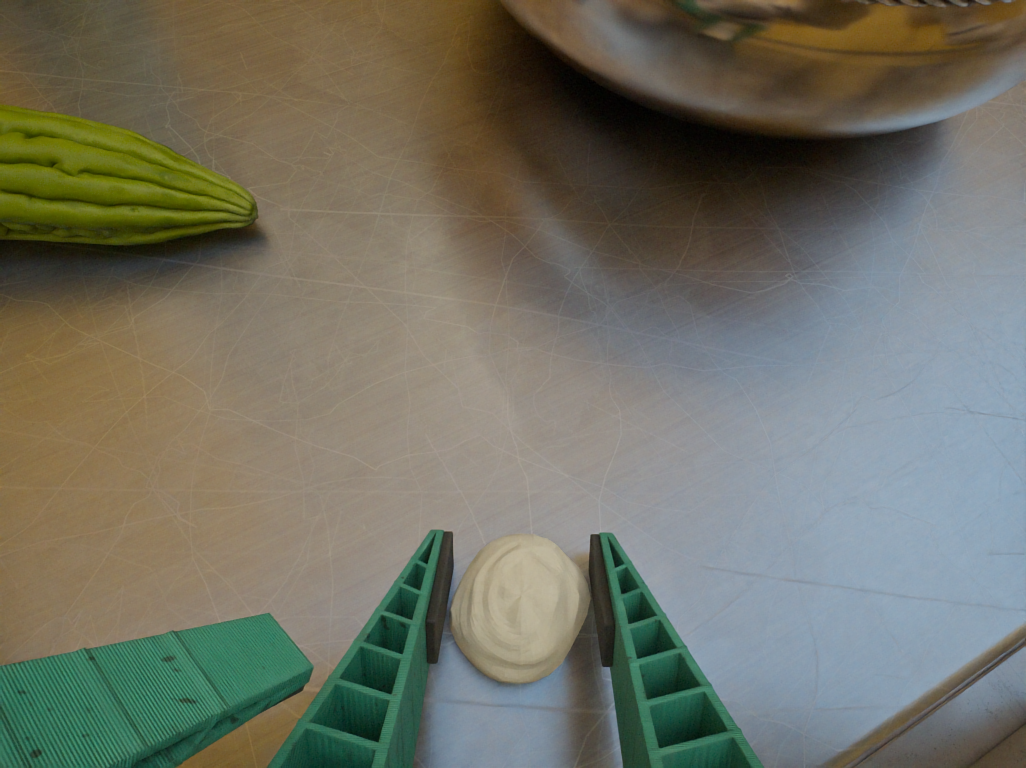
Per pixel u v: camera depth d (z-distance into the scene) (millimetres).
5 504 170
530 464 181
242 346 192
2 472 174
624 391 191
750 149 233
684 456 183
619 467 181
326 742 99
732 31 170
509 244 211
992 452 188
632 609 136
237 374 188
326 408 185
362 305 200
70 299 197
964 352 201
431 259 208
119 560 166
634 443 185
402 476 178
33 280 199
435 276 205
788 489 181
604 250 212
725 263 212
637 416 188
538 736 153
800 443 187
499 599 142
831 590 170
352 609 163
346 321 197
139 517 170
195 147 223
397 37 250
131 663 79
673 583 169
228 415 183
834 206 224
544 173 224
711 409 190
